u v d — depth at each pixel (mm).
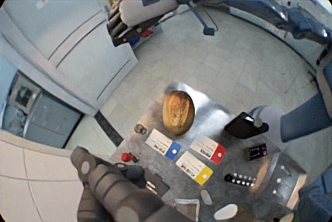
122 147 359
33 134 696
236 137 306
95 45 943
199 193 263
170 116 297
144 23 205
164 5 163
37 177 105
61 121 1099
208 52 1556
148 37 1826
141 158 335
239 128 247
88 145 1280
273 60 1316
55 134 1058
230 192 243
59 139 1148
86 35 778
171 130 311
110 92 1498
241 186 242
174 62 1566
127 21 188
